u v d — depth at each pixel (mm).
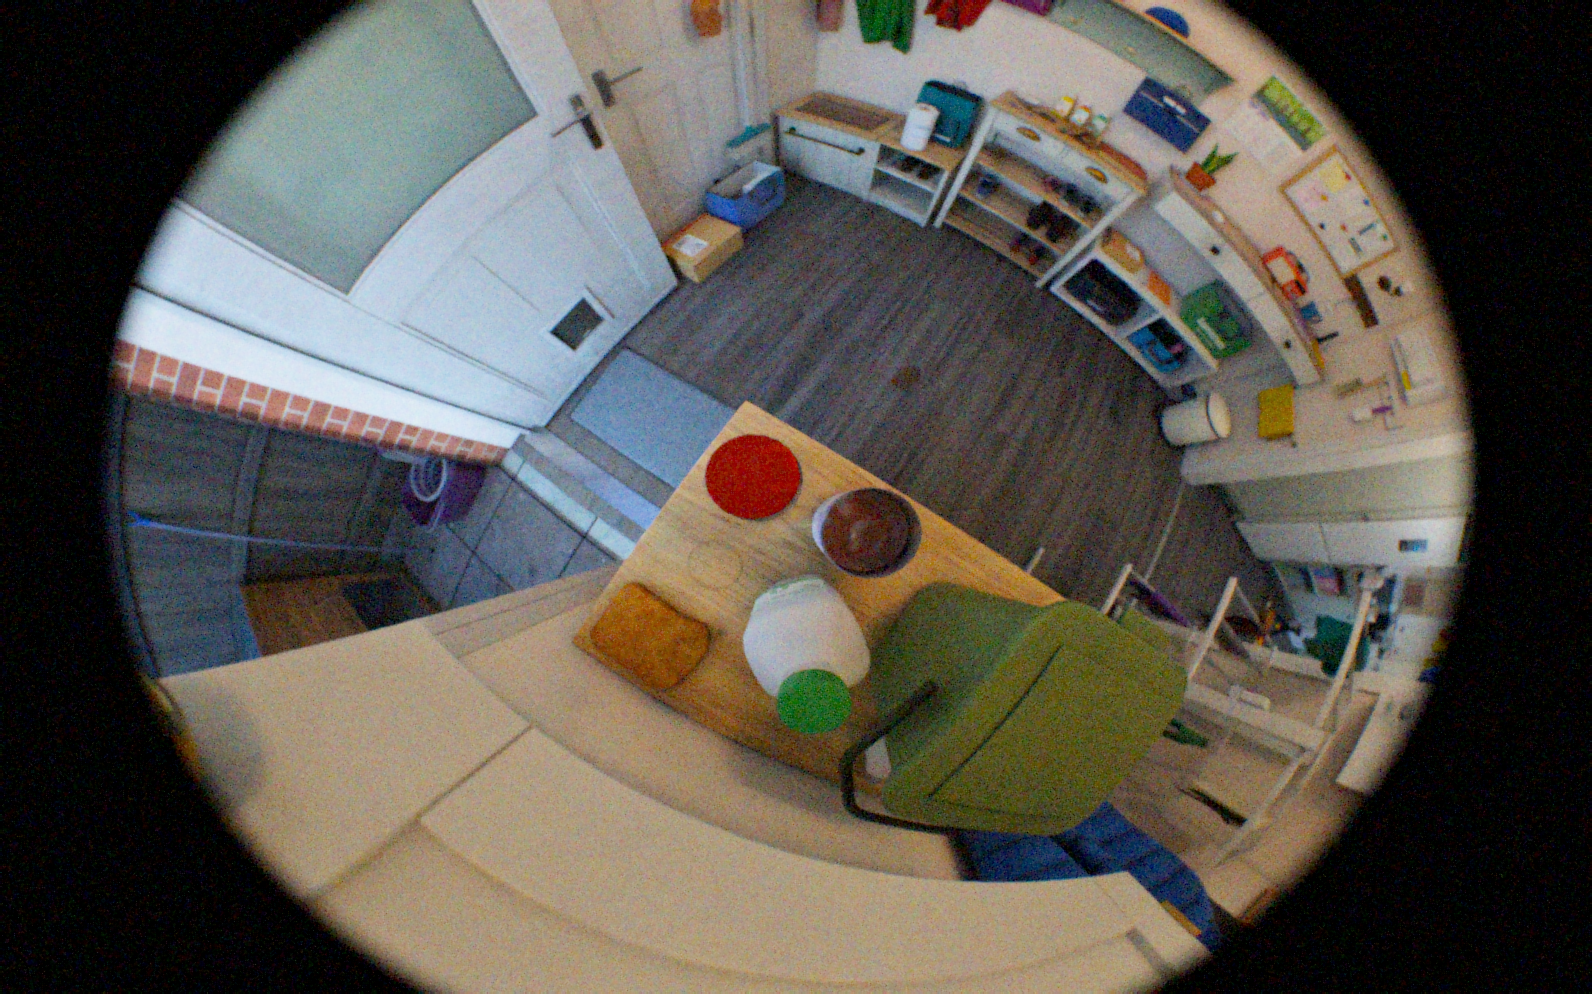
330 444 794
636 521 1418
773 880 66
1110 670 157
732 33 608
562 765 80
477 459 1290
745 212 1396
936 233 1557
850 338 1493
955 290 1521
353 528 1015
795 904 56
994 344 1494
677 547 378
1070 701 155
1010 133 816
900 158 1317
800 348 1489
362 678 52
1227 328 875
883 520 377
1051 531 1412
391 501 1235
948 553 376
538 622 360
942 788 151
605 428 1453
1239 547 1382
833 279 1523
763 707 360
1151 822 348
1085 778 147
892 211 1571
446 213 487
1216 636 523
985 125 839
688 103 853
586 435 1458
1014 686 160
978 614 234
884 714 245
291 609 580
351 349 493
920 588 373
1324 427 520
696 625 358
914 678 248
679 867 60
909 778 155
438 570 1399
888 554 326
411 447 926
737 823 224
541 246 818
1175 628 990
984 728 158
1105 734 151
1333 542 614
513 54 236
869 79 998
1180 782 478
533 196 656
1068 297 1472
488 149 436
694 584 374
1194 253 854
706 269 1477
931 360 1484
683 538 379
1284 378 791
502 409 1165
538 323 1049
